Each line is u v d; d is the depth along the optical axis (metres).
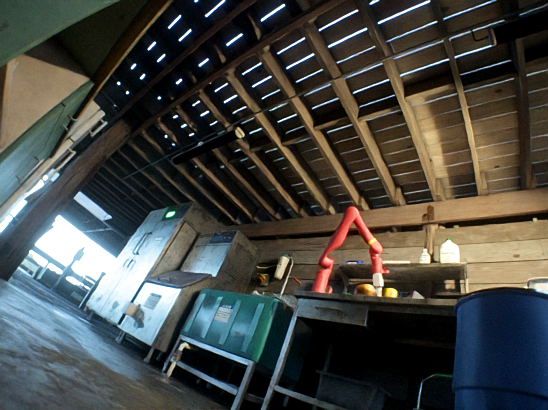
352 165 2.861
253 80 2.466
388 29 1.740
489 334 0.739
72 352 0.993
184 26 2.243
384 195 3.029
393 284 2.283
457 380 0.768
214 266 2.979
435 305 1.280
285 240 3.499
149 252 3.502
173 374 2.327
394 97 2.090
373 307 1.511
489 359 0.694
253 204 4.097
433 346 1.654
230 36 2.189
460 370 0.774
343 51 1.983
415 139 2.102
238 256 3.133
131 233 7.021
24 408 0.359
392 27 1.719
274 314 1.918
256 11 1.956
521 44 1.296
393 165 2.664
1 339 0.602
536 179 2.112
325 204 3.262
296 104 2.287
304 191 3.479
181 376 2.490
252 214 4.053
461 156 2.283
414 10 1.580
